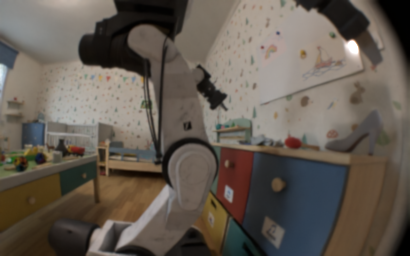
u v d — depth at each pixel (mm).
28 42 1528
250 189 444
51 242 289
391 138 161
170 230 345
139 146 2852
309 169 223
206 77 684
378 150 212
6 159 547
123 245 332
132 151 2067
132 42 284
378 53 63
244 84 1292
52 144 2064
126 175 2250
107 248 364
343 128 372
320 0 92
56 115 2658
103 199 1266
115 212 1065
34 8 904
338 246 149
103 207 1110
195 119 343
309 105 565
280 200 296
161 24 346
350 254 166
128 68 370
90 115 2741
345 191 142
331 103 428
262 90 986
